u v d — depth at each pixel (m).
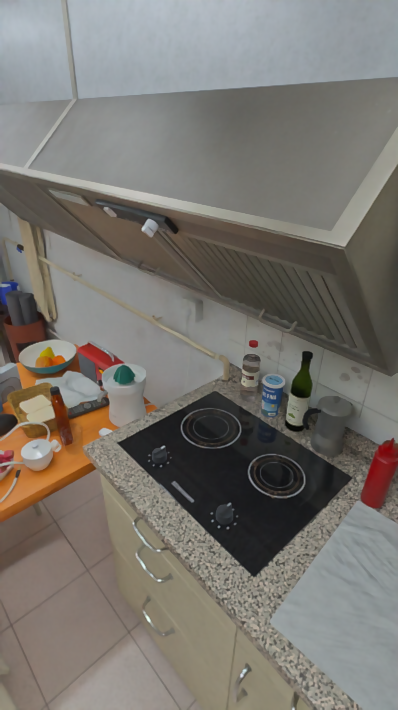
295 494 1.011
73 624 1.556
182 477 1.054
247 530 0.919
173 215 0.694
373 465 0.942
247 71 0.691
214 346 1.533
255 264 0.697
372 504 0.978
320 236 0.486
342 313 0.666
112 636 1.522
